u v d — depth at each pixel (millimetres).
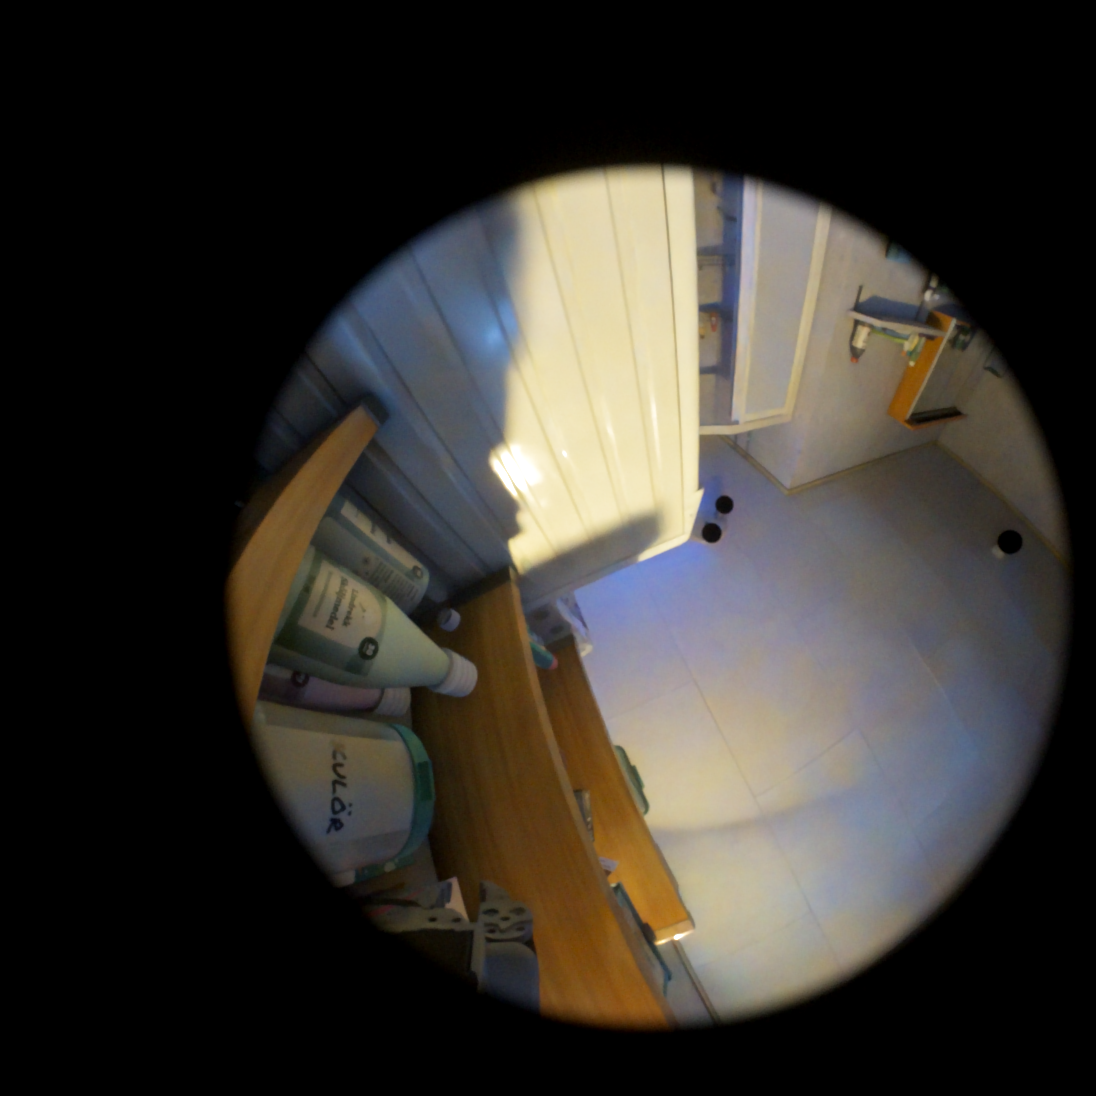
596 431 349
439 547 372
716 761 1076
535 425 304
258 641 62
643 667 1318
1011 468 1385
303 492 99
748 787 1003
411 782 129
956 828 700
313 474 108
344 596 140
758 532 1628
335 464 128
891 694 1077
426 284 134
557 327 220
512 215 118
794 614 1352
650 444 404
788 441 1498
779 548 1556
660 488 489
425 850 243
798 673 1208
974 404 1457
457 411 244
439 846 253
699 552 1601
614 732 1183
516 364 236
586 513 465
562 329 224
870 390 1191
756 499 1765
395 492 272
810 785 962
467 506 346
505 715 342
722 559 1561
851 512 1641
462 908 169
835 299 726
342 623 135
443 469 288
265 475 183
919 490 1701
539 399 282
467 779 300
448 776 302
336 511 173
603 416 336
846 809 880
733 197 700
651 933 252
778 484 1779
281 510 83
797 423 1354
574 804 297
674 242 177
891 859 724
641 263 190
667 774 1073
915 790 841
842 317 780
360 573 209
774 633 1319
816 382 1082
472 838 261
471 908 213
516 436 304
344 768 91
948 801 771
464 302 162
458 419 252
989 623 1119
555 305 201
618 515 498
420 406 218
